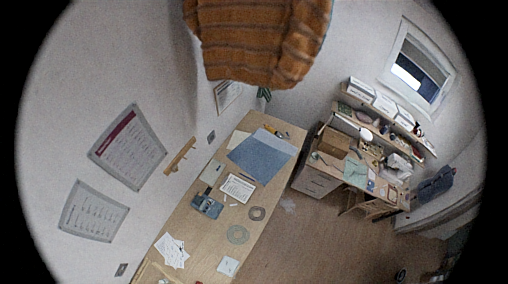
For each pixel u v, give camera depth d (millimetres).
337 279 1227
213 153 1207
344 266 1327
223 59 462
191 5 294
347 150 1275
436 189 722
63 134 177
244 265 1429
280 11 265
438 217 643
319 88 1367
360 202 1411
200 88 729
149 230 734
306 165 1378
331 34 871
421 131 828
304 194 1950
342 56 979
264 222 937
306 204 1871
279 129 1379
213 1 275
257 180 1103
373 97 941
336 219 1731
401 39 517
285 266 1417
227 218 945
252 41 359
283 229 1692
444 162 747
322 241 1575
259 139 1305
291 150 1249
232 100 1094
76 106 201
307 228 1689
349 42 838
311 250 1518
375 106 993
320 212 1802
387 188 1191
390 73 839
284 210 1831
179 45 461
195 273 707
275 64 385
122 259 498
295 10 224
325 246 1532
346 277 1219
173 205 930
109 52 227
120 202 481
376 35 633
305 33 273
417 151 994
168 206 875
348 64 1004
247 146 1264
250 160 1193
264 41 363
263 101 1801
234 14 305
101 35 164
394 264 1115
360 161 1383
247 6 270
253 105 1556
